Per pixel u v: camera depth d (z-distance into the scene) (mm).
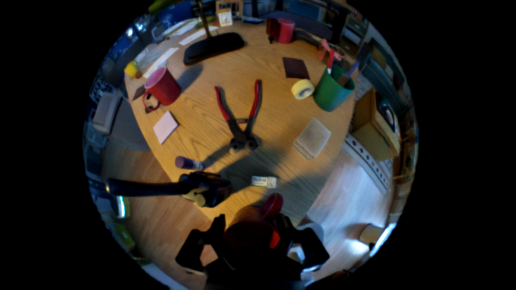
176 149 264
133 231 722
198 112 289
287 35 324
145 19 839
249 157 251
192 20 619
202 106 293
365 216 700
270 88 298
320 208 826
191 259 61
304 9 1012
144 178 971
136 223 782
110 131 469
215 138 266
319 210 821
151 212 855
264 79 308
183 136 273
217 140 265
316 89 256
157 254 653
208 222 846
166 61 393
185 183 130
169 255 682
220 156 254
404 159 565
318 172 233
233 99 293
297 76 305
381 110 587
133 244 557
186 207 887
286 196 224
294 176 234
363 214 716
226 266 59
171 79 257
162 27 1725
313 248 71
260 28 421
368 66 995
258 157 250
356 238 621
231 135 266
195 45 356
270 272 52
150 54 461
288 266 56
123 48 1077
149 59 447
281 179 235
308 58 336
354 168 892
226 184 180
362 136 832
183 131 277
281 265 59
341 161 928
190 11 2080
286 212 214
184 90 317
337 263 532
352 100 281
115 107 503
